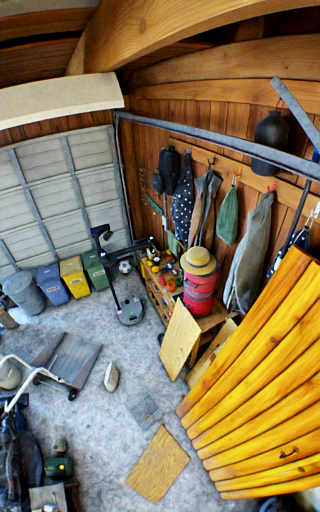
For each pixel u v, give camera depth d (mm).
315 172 593
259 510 1169
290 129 822
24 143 2057
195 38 1095
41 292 3183
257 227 1115
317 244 898
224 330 1694
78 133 2295
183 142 1606
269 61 760
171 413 1926
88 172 2603
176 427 1824
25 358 2350
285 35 703
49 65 1104
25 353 2401
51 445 1659
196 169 1610
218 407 1360
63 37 1279
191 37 1098
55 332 2645
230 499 1326
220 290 1888
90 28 516
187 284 1530
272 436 962
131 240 3660
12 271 2912
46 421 1829
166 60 1416
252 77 874
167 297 2193
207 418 1475
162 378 2201
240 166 1158
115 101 593
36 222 2656
